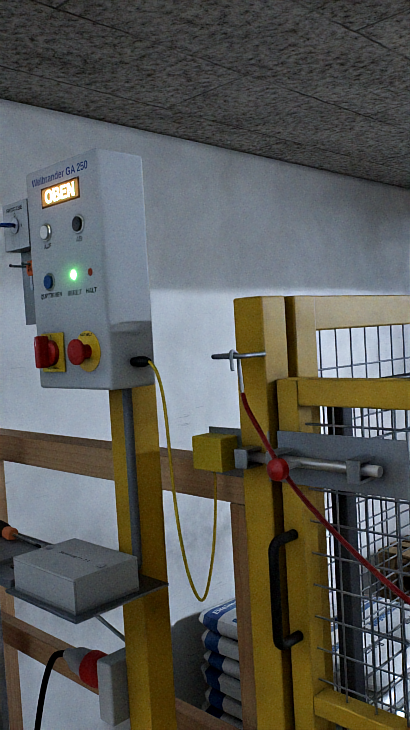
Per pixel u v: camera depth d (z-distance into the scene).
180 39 2.613
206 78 3.032
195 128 3.769
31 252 1.136
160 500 1.169
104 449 1.469
